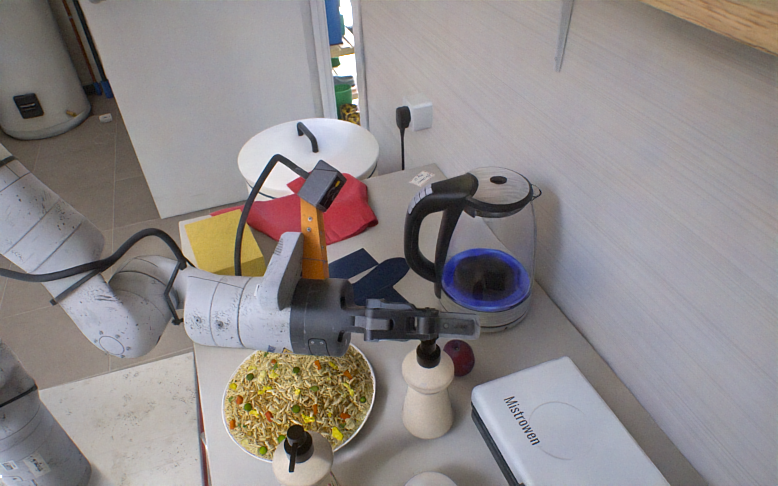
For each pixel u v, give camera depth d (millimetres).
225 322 499
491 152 1028
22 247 461
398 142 1548
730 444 641
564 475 625
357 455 737
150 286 526
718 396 641
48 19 3154
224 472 724
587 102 734
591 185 771
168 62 2262
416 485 634
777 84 480
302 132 1445
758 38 260
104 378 1006
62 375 1972
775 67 478
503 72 918
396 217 1144
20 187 459
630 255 730
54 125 3353
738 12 266
